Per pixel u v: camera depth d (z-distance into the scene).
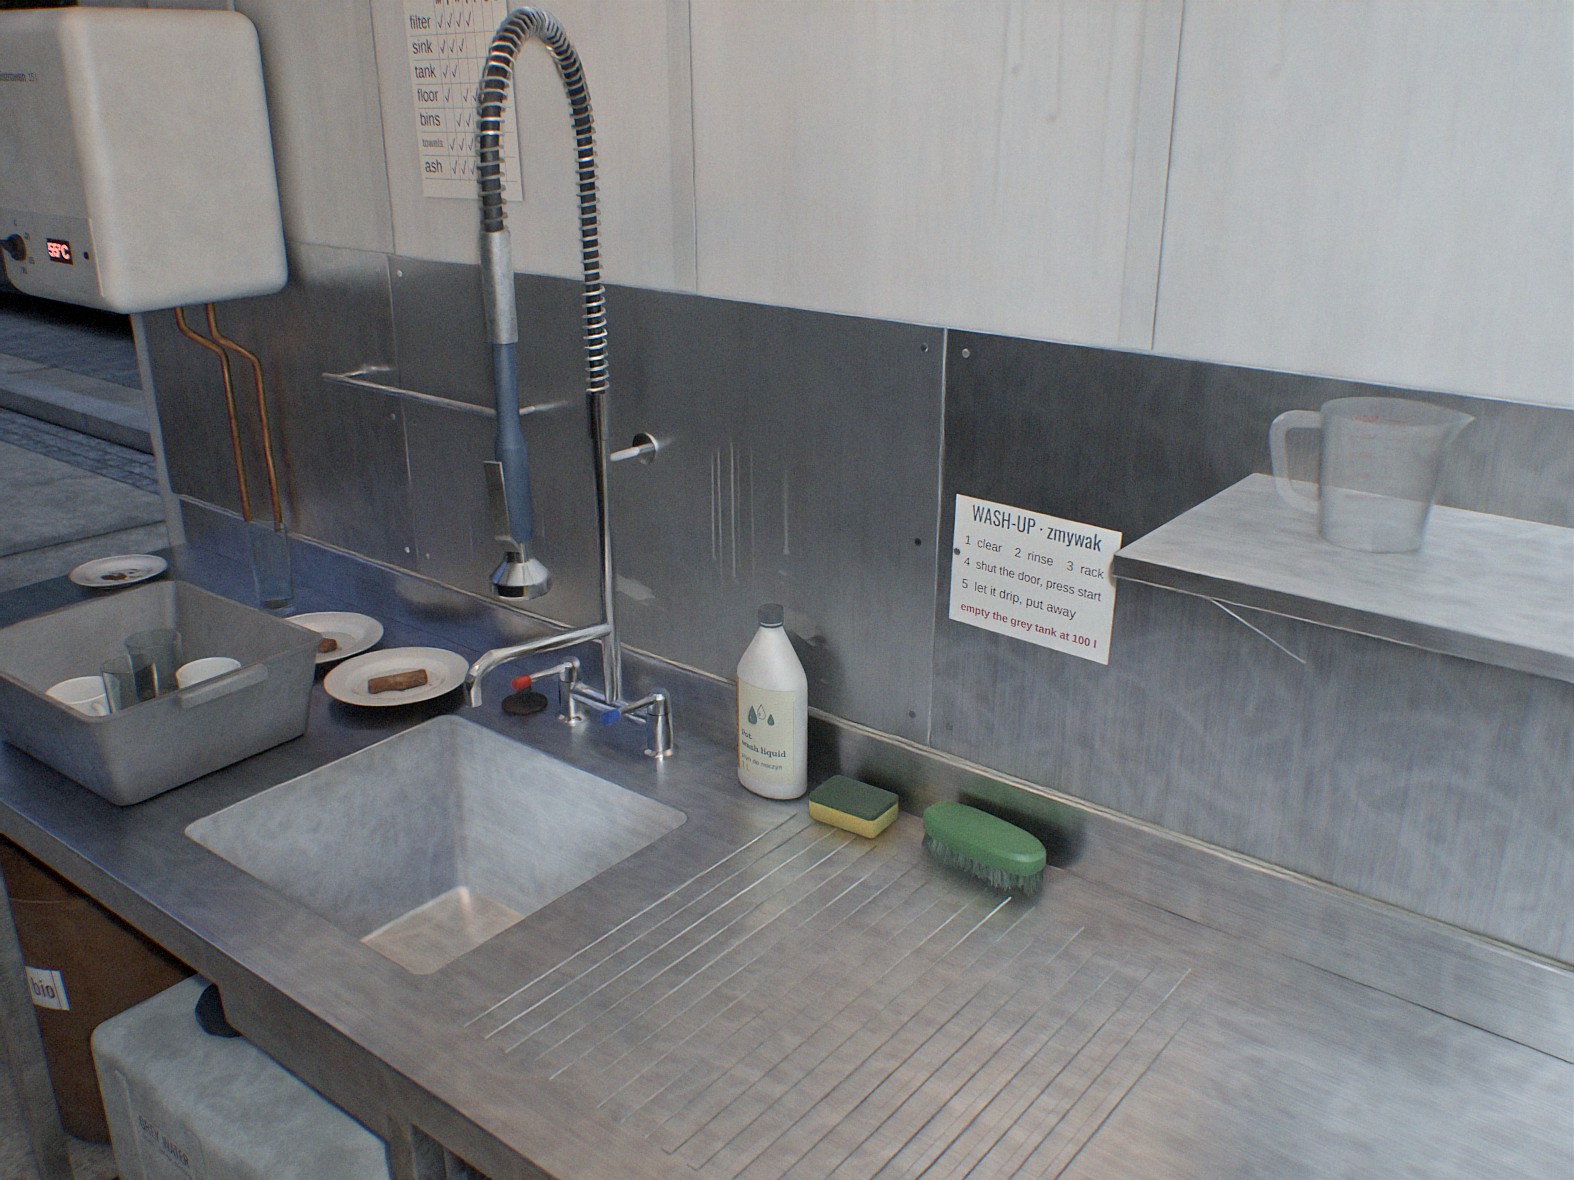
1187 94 1.280
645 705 1.824
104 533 5.599
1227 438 1.344
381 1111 1.574
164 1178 2.064
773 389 1.683
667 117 1.673
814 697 1.785
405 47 1.930
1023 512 1.511
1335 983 1.407
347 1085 1.610
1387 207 1.201
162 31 1.986
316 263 2.197
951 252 1.482
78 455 6.694
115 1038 2.084
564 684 1.942
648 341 1.792
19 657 1.940
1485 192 1.151
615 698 1.897
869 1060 1.300
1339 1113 1.234
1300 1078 1.276
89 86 1.929
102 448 6.810
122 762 1.709
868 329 1.572
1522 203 1.136
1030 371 1.458
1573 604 1.013
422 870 2.010
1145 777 1.509
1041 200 1.400
